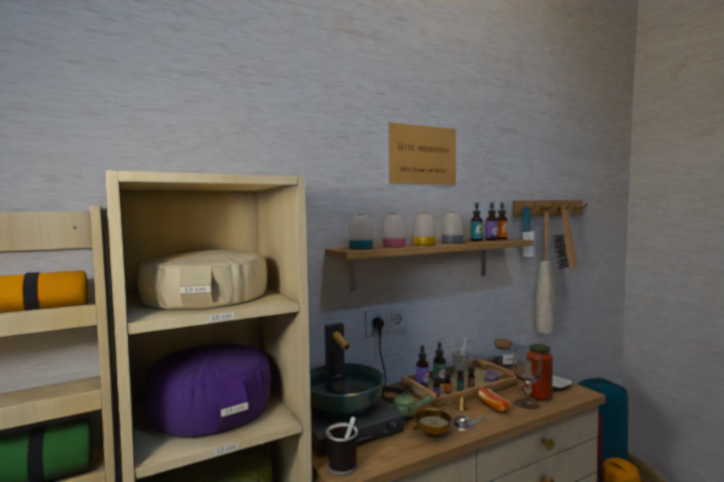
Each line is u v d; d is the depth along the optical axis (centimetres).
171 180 82.6
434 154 158.1
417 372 148.0
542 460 132.5
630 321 220.8
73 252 107.4
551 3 182.4
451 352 157.4
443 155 160.1
